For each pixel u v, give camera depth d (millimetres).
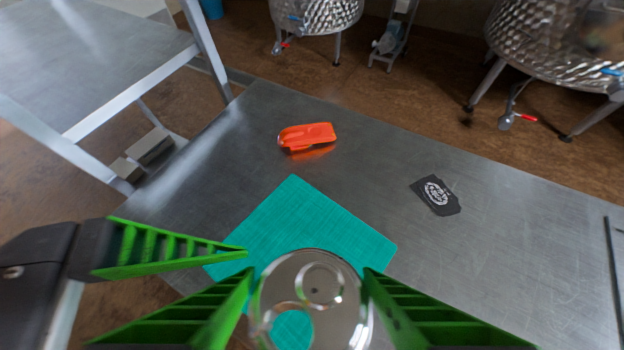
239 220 512
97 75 565
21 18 750
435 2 2026
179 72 2177
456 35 2123
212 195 549
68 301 116
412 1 1819
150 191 563
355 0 1722
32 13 766
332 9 1680
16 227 1422
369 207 513
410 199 519
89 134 1809
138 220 524
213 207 532
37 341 105
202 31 591
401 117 1742
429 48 2182
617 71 1048
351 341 108
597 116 1368
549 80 1247
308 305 119
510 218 485
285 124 657
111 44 638
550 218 481
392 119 1736
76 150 468
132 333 79
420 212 502
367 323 115
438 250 459
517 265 438
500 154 1528
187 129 1786
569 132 1594
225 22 2633
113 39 651
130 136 1776
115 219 134
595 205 491
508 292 416
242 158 601
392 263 451
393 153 586
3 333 99
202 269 462
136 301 1174
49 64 600
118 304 1171
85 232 128
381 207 512
